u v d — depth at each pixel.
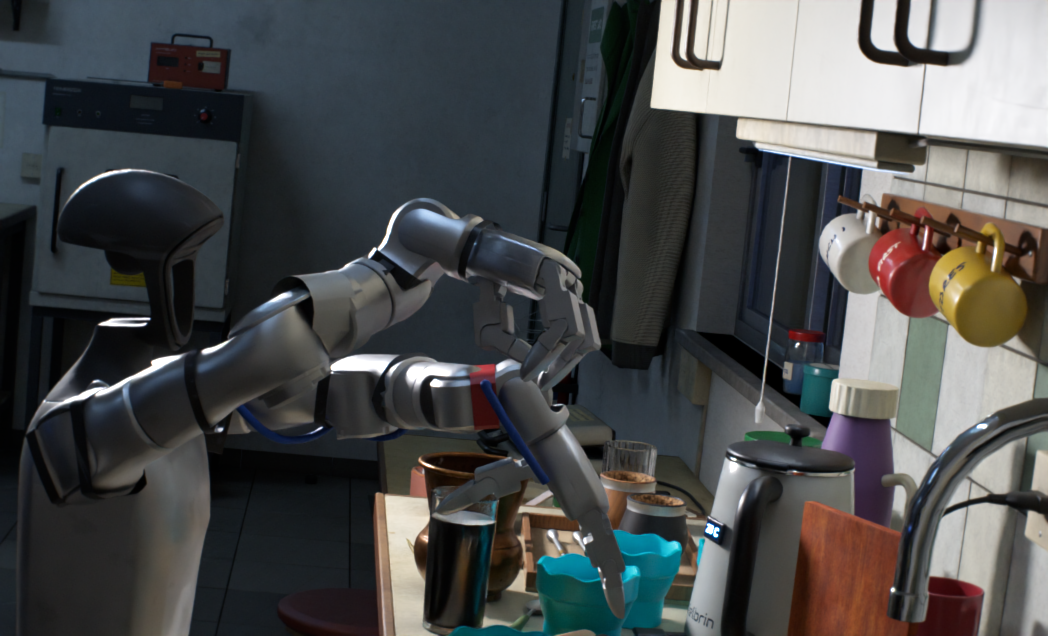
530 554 2.132
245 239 6.862
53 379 6.779
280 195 6.854
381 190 6.883
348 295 1.518
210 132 6.193
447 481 1.963
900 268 2.109
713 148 3.765
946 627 1.797
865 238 2.344
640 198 3.882
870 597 1.556
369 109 6.843
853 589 1.575
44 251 6.193
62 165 6.163
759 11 1.815
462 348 6.980
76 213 1.625
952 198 2.211
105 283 6.224
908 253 2.117
